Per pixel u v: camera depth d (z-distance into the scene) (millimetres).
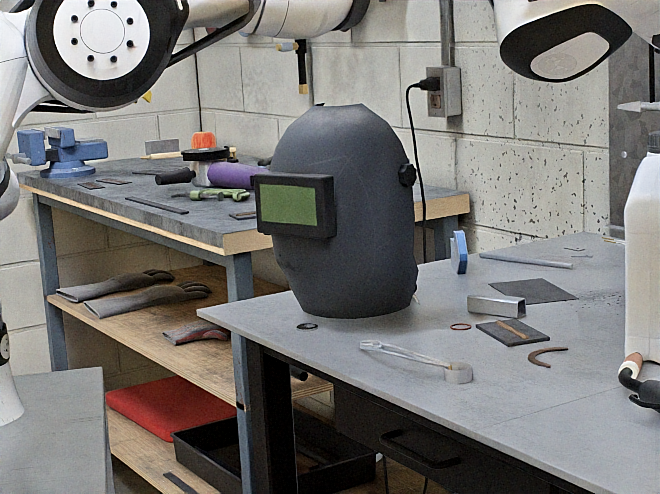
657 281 1342
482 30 2430
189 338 2772
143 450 3033
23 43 891
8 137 903
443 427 1340
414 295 1706
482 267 1907
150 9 836
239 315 1692
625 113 2104
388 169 1586
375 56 2778
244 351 2308
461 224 2599
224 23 933
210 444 2994
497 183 2465
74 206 3037
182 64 3597
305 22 933
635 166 2103
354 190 1564
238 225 2294
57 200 3148
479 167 2508
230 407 3221
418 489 2694
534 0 948
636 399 1179
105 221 2856
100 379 1902
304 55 3009
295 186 1560
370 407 1536
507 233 2468
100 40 819
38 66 844
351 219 1569
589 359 1399
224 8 914
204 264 3632
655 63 2026
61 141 3122
